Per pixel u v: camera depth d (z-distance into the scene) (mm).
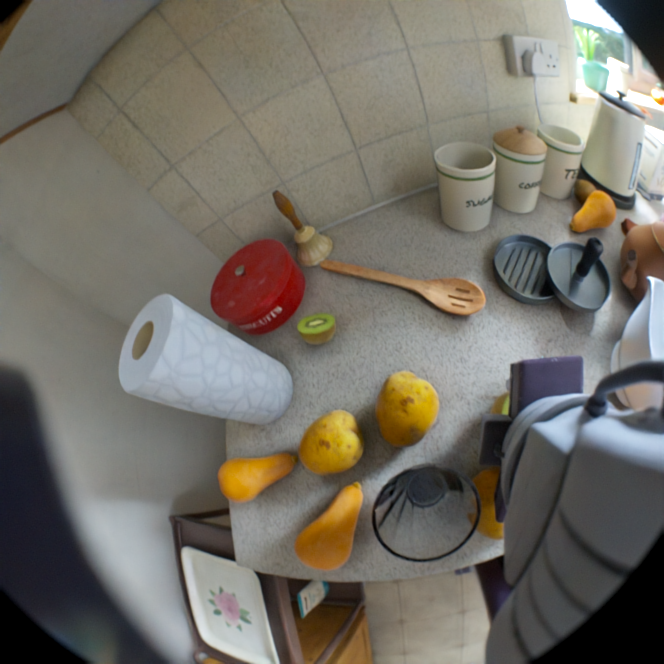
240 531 266
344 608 552
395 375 255
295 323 421
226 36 184
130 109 234
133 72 185
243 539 256
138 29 127
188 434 797
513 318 257
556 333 214
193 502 652
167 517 528
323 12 168
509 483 66
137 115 248
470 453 211
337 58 234
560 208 272
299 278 432
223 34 180
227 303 408
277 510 268
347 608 548
